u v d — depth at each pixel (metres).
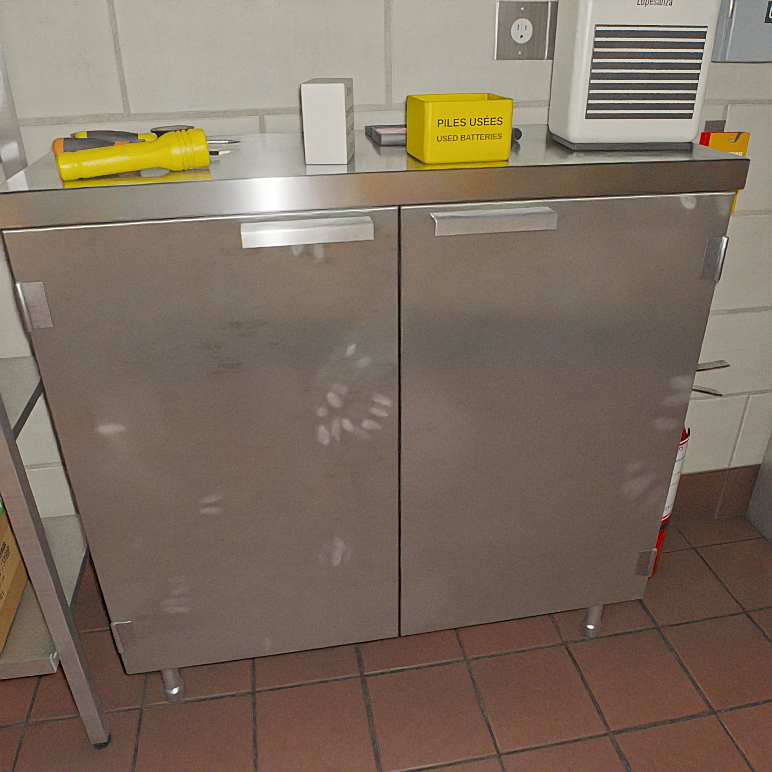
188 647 1.079
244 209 0.765
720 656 1.288
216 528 0.980
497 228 0.810
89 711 1.089
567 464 1.040
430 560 1.082
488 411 0.968
